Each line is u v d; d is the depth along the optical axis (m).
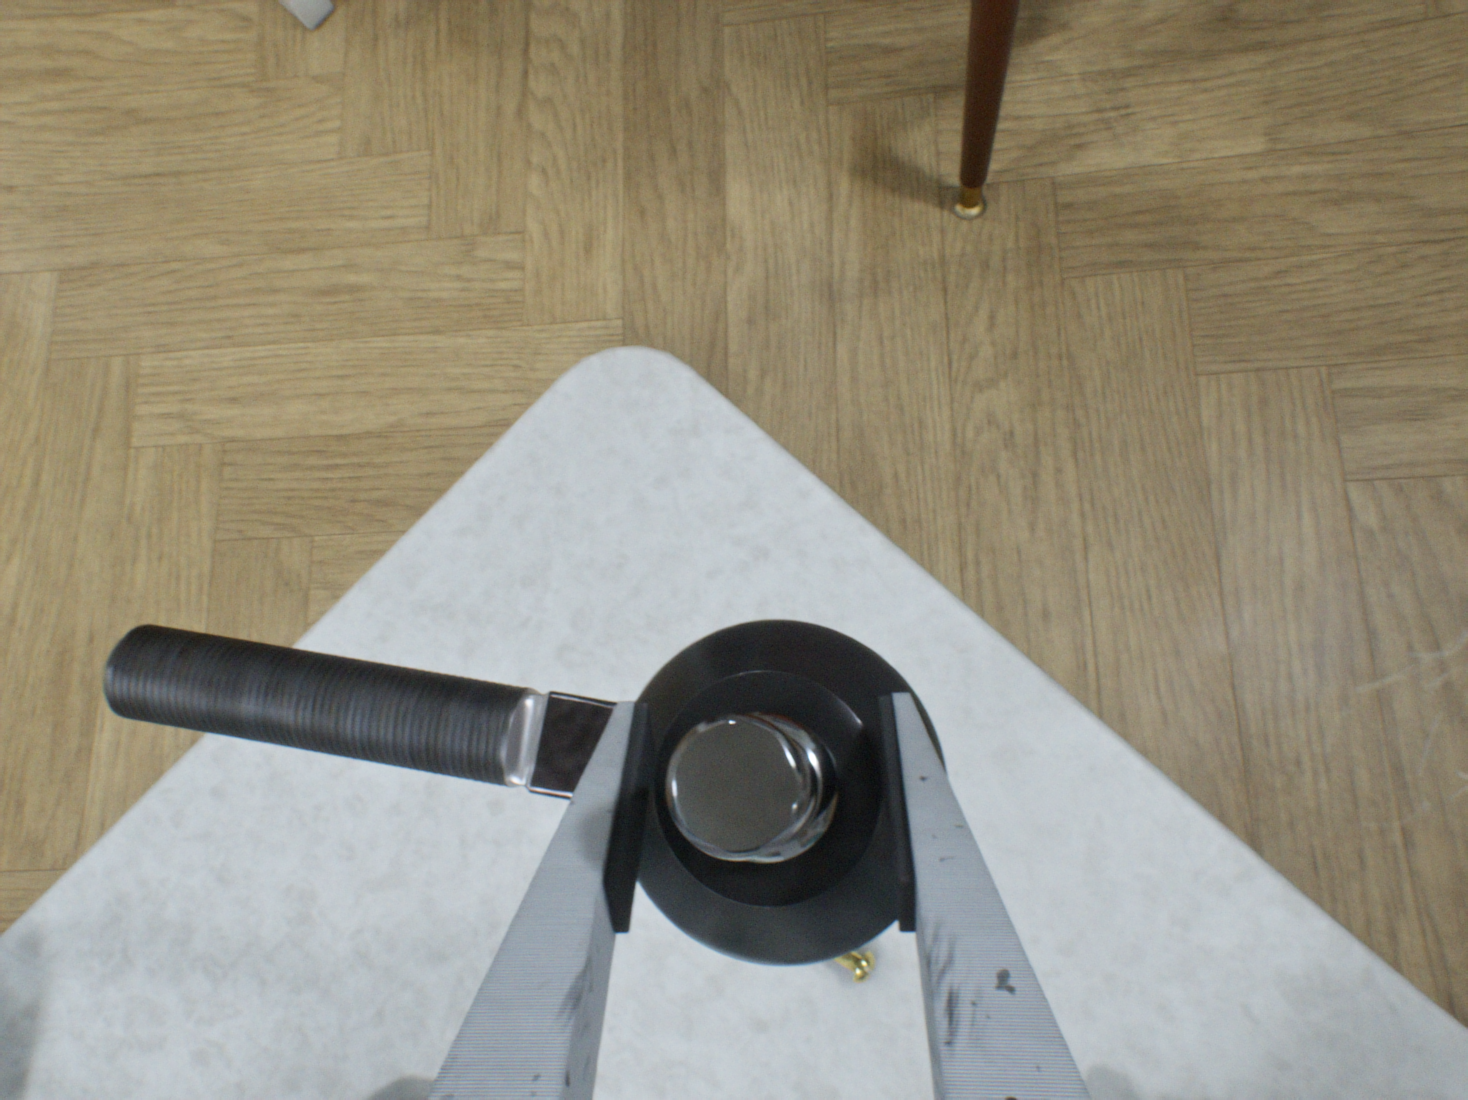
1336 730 1.025
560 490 0.410
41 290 1.388
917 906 0.129
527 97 1.334
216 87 1.415
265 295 1.333
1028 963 0.118
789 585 0.387
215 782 0.407
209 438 1.301
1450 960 0.972
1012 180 1.203
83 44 1.464
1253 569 1.069
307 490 1.264
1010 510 1.121
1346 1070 0.327
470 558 0.410
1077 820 0.354
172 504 1.289
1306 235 1.134
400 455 1.254
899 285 1.198
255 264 1.345
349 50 1.394
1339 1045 0.329
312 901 0.391
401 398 1.271
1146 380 1.128
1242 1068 0.331
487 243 1.298
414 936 0.382
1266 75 1.180
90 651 1.263
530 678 0.396
